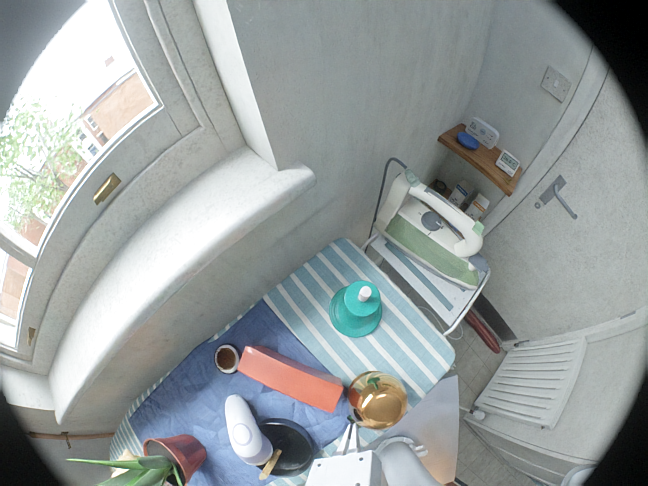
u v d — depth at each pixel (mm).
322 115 224
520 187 478
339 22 120
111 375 241
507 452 456
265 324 371
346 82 199
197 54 133
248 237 311
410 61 213
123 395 317
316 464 189
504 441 443
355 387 262
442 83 302
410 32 160
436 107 370
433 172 747
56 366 136
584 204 253
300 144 242
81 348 163
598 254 240
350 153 322
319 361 336
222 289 360
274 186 243
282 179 247
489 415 665
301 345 350
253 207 232
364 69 193
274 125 195
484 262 307
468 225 277
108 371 228
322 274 407
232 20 76
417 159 532
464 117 519
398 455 310
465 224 280
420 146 479
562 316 477
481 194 676
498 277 820
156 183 227
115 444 213
